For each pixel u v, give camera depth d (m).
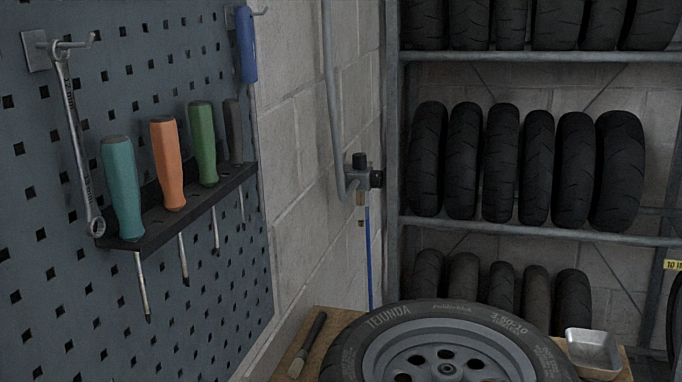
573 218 1.801
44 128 0.465
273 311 0.986
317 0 1.164
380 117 1.842
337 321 1.206
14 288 0.447
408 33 2.173
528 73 2.100
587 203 1.767
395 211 1.927
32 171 0.456
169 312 0.666
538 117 1.840
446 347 1.012
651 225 2.169
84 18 0.500
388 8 1.694
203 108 0.633
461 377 0.910
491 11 1.964
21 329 0.456
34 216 0.461
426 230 2.448
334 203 1.390
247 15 0.739
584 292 1.982
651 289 2.210
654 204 2.139
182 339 0.699
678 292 2.121
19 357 0.456
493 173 1.790
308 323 1.202
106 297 0.555
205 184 0.667
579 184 1.733
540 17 1.597
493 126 1.823
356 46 1.487
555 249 2.313
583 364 1.026
